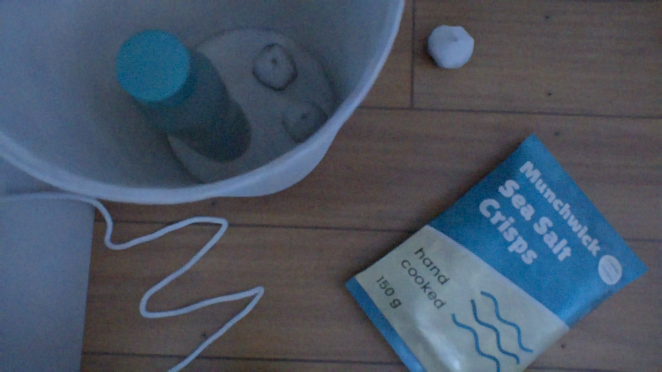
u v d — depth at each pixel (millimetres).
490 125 524
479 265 448
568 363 493
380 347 491
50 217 420
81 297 482
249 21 514
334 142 519
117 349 486
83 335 487
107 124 370
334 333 492
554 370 491
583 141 524
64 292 448
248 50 526
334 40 432
